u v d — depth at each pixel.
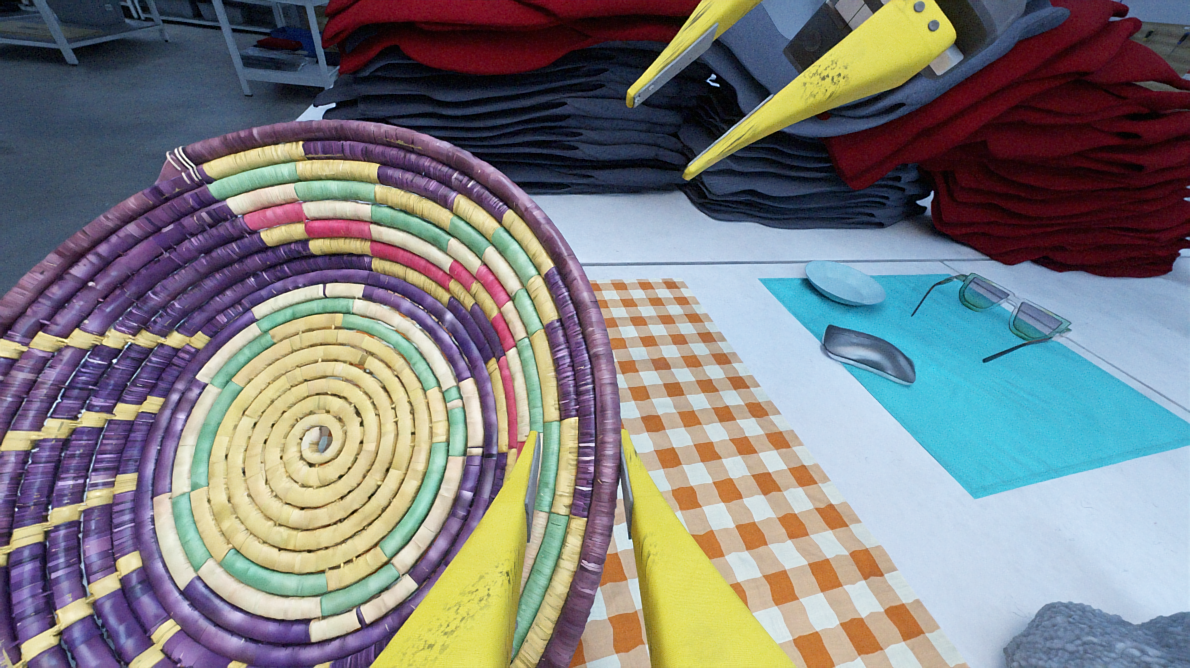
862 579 0.307
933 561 0.327
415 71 0.650
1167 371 0.608
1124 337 0.672
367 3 0.570
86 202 2.137
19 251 1.777
